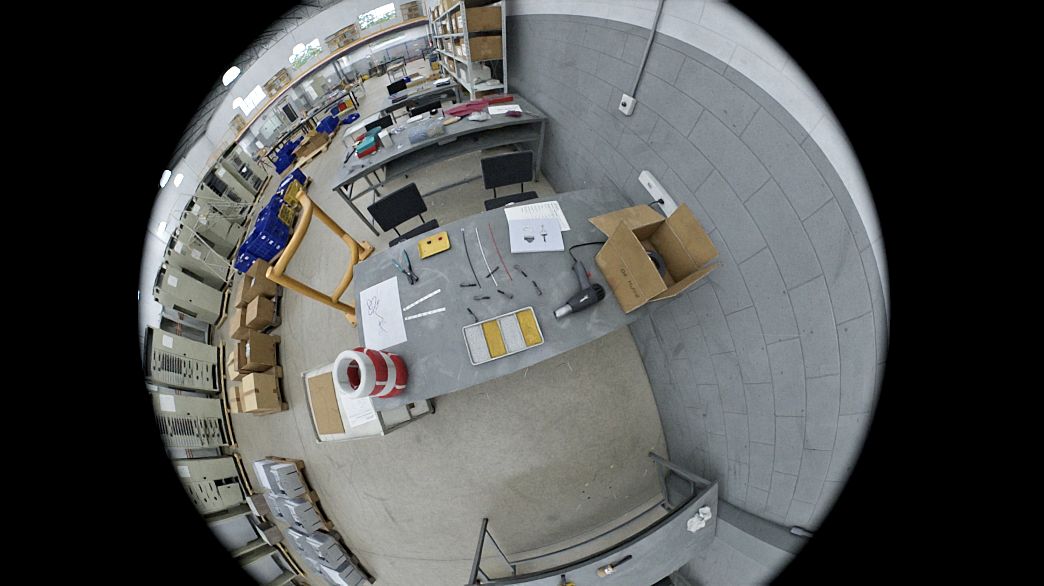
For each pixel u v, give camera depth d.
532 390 1.612
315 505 1.020
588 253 0.979
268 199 2.667
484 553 1.135
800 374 0.285
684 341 1.092
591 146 1.236
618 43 0.417
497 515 1.292
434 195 2.154
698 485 0.927
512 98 1.469
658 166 0.811
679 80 0.355
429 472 1.404
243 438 1.138
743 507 0.387
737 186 0.442
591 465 1.423
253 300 1.373
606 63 0.600
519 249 0.964
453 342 0.869
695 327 0.972
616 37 0.387
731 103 0.230
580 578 0.486
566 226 1.020
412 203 1.275
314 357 1.649
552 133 1.604
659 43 0.256
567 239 0.999
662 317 1.263
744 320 0.615
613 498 1.308
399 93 1.846
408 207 1.286
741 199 0.452
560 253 0.977
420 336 0.875
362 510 1.199
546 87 1.228
